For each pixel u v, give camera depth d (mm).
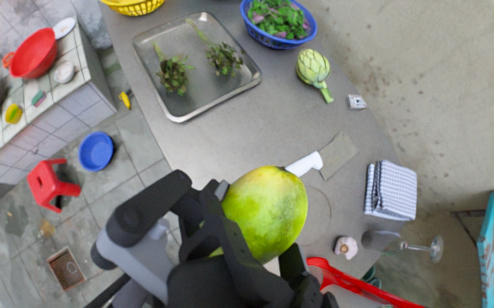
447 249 474
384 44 421
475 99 267
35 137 759
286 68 533
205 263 63
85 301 826
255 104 486
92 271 894
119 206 52
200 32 462
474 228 355
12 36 566
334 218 458
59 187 826
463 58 253
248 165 447
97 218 981
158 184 77
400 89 452
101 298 460
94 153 1059
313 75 465
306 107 514
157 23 494
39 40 670
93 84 815
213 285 56
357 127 536
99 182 1031
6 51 595
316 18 559
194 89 464
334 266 429
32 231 839
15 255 749
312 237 437
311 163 455
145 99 436
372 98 556
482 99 250
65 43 757
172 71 406
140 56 453
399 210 417
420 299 675
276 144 472
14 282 687
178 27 501
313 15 561
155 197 69
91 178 1025
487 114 250
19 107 632
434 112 387
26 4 502
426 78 365
